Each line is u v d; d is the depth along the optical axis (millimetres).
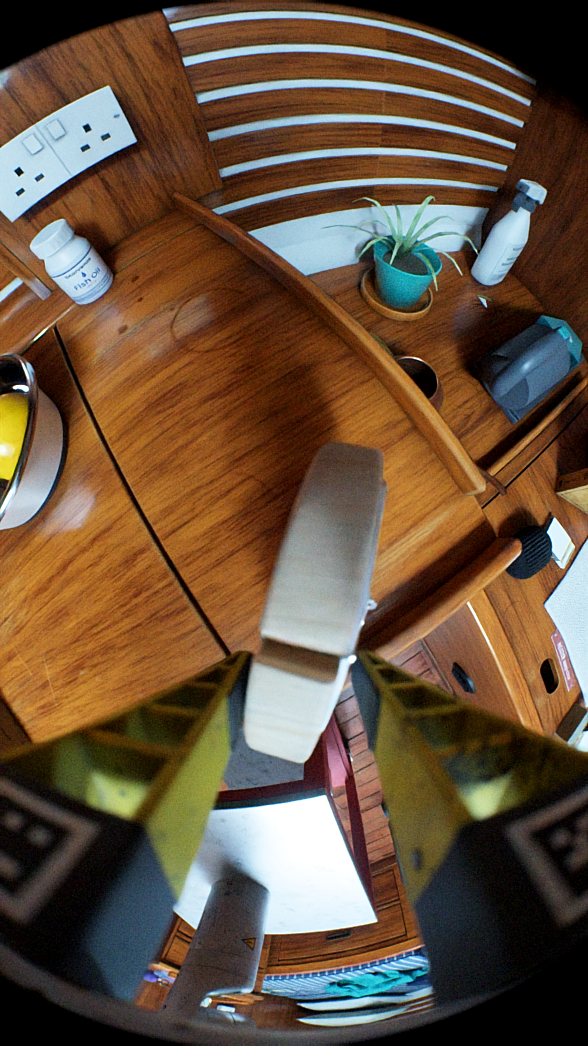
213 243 245
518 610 374
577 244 206
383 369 194
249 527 220
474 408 403
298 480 218
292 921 242
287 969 324
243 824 272
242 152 207
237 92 110
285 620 67
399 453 210
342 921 231
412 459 209
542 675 660
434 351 416
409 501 207
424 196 303
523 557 333
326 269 460
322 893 246
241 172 241
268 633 69
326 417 218
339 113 149
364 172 258
